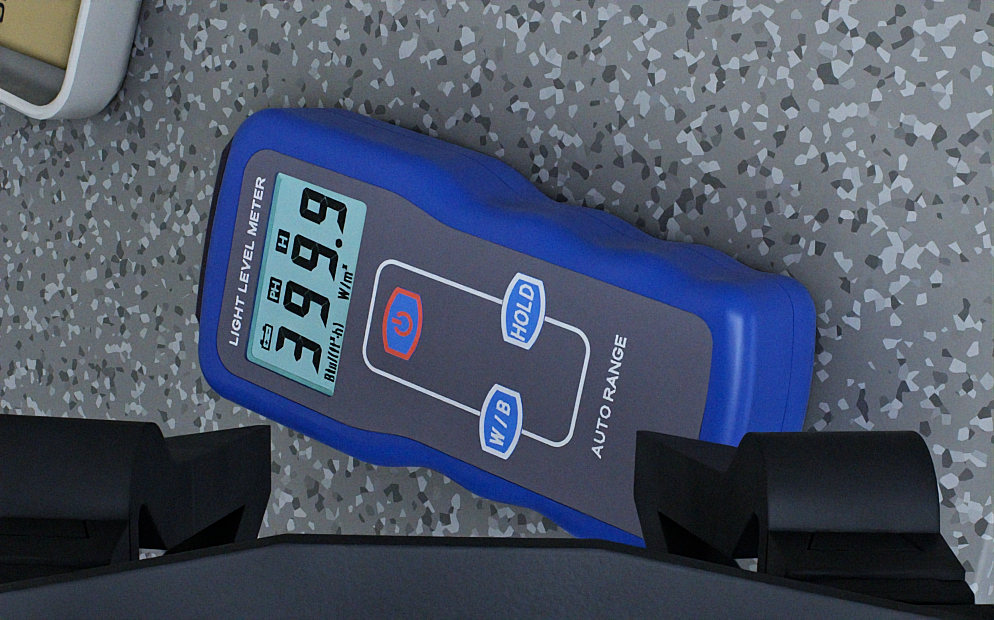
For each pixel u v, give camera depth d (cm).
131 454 21.2
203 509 24.5
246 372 38.9
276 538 17.3
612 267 34.0
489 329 35.5
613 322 34.0
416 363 36.5
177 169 44.3
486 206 35.7
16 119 47.3
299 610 17.3
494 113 39.3
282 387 38.4
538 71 38.6
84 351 46.5
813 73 35.3
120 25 43.8
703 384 33.1
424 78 40.2
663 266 33.6
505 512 39.9
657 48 37.1
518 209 35.5
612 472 34.3
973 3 33.5
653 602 17.5
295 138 37.7
